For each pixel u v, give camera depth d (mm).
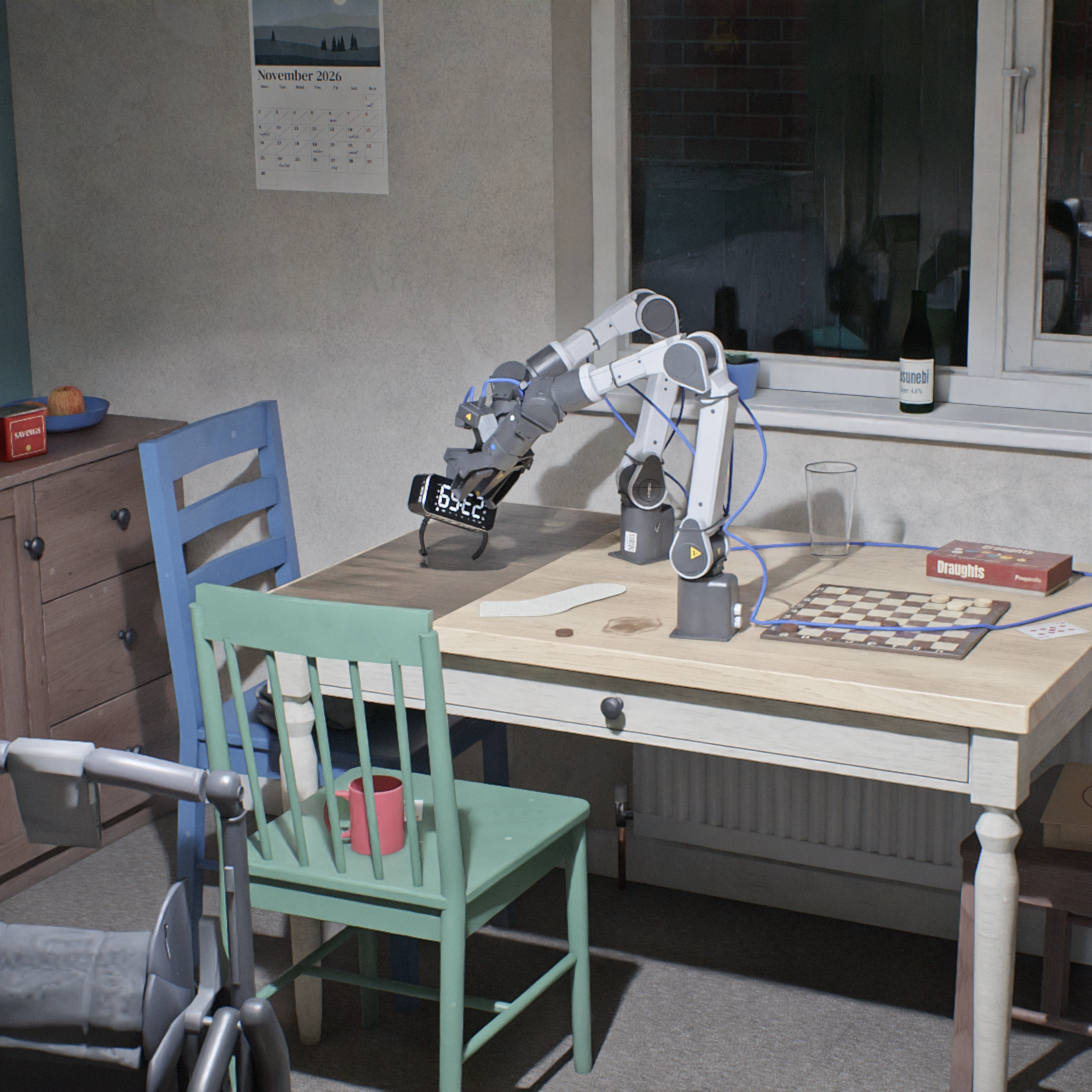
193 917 4181
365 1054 3886
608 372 3467
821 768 3374
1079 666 3380
